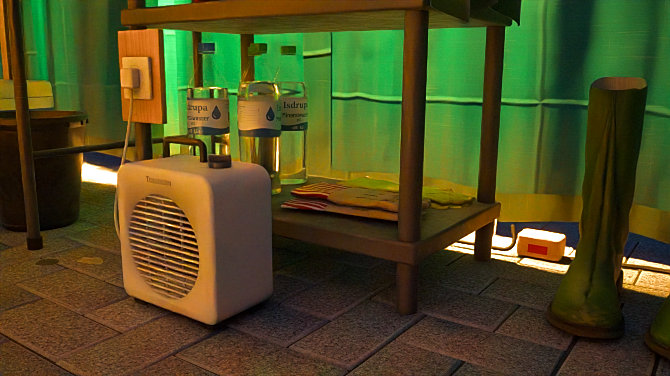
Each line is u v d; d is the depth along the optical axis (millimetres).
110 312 922
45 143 1316
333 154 1637
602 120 923
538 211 1306
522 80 1280
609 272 907
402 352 803
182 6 1093
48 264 1136
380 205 1016
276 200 1177
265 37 1697
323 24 1128
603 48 1182
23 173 1196
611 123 912
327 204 1081
